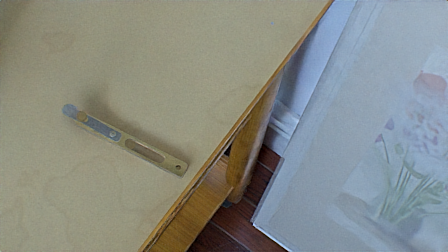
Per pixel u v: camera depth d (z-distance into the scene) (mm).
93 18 1050
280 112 1646
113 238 981
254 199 1759
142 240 982
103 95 1025
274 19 1061
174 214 1209
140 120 1019
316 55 1409
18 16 1046
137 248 979
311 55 1420
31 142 1005
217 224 1741
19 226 979
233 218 1746
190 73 1037
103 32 1046
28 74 1027
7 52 1033
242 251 1729
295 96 1581
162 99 1027
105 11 1053
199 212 1564
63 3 1053
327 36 1339
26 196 988
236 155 1429
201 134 1018
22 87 1023
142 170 1003
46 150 1004
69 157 1003
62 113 1017
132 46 1043
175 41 1047
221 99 1031
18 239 975
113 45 1042
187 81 1034
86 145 1008
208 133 1019
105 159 1004
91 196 992
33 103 1018
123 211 989
